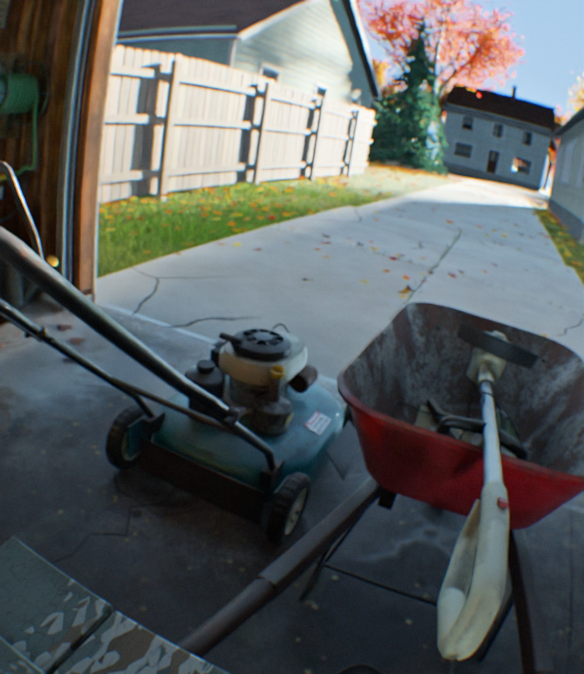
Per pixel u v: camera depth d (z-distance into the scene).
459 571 0.499
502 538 0.430
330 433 1.531
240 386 1.477
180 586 1.111
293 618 1.072
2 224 2.530
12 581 0.324
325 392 1.716
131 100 4.889
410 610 1.121
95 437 1.587
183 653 0.304
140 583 1.095
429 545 1.345
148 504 1.356
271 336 1.493
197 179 6.562
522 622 0.693
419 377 1.392
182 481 1.378
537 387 1.321
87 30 1.908
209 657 0.938
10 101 1.895
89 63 2.006
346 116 10.794
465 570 0.500
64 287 0.441
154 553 1.193
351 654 0.989
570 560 1.295
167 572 1.144
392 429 0.818
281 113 8.092
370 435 0.877
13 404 1.659
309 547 0.805
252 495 1.281
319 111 9.308
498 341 1.178
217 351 1.597
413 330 1.434
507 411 1.312
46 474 1.375
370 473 0.986
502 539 0.428
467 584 0.488
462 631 0.352
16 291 2.384
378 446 0.879
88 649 0.289
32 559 0.350
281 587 0.722
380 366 1.152
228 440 1.380
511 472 0.754
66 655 0.284
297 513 1.275
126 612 1.007
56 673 0.263
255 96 7.160
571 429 1.036
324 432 1.507
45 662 0.268
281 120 8.189
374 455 0.912
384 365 1.184
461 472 0.814
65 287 0.442
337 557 1.274
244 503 1.304
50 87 2.143
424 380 1.392
